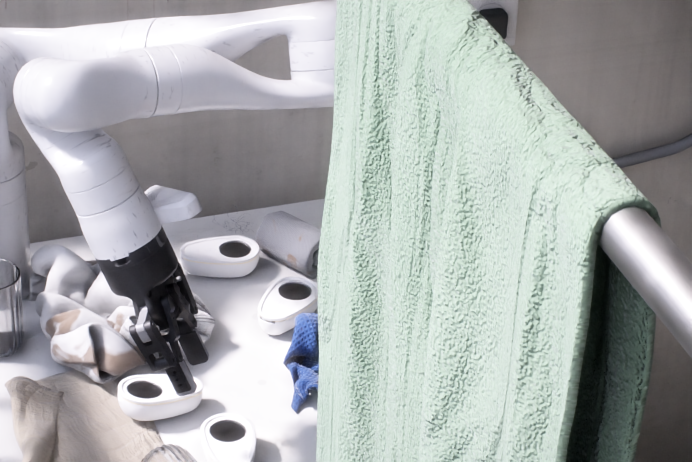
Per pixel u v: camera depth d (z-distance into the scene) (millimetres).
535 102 882
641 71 2722
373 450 1166
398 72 1019
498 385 948
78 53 2131
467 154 922
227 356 2243
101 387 2181
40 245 2425
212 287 2361
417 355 1053
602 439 905
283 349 2258
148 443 2100
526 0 2595
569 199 831
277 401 2174
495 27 2530
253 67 2509
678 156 2826
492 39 933
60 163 1916
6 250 2268
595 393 919
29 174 2481
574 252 830
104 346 2148
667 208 2872
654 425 3106
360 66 1048
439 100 961
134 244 1930
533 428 907
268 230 2391
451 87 941
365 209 1081
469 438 989
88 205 1915
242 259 2357
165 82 1922
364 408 1155
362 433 1166
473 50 928
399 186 1024
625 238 800
